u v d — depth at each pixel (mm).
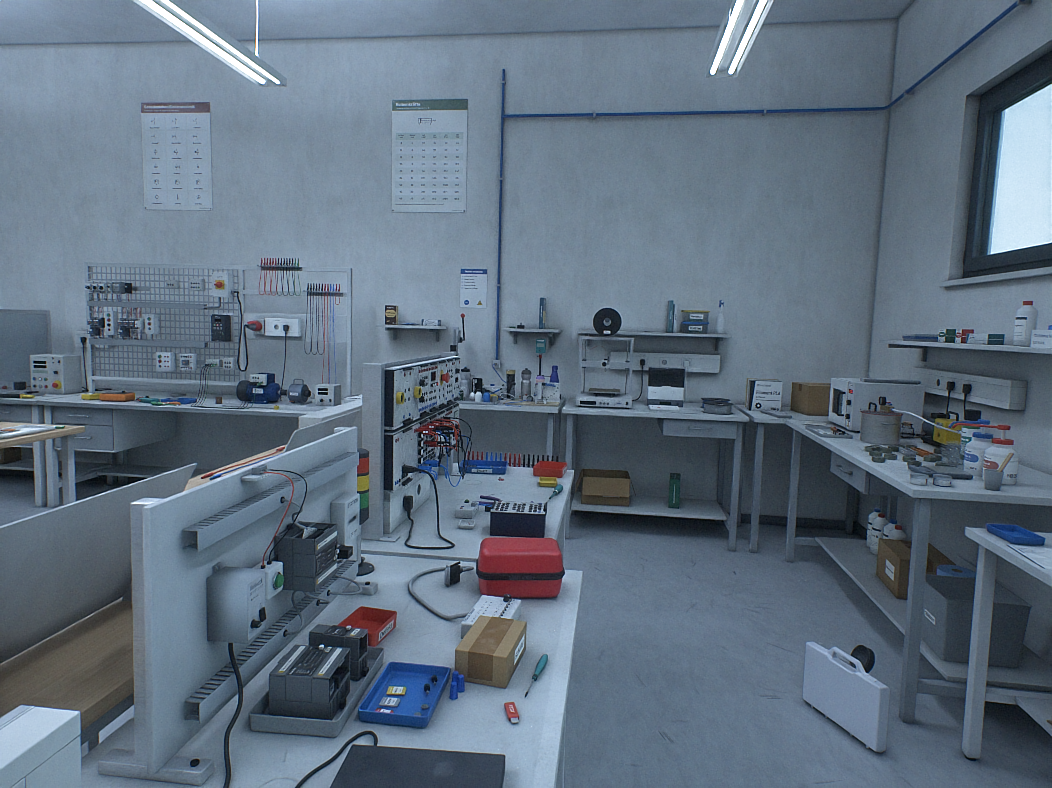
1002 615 2571
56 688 1067
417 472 2240
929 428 3379
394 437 1988
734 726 2454
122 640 1225
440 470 2851
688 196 4864
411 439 2152
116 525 1218
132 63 5366
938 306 3806
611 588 3691
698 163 4834
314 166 5235
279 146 5260
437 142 5079
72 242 5580
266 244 5347
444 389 2552
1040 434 2869
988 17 3440
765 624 3303
